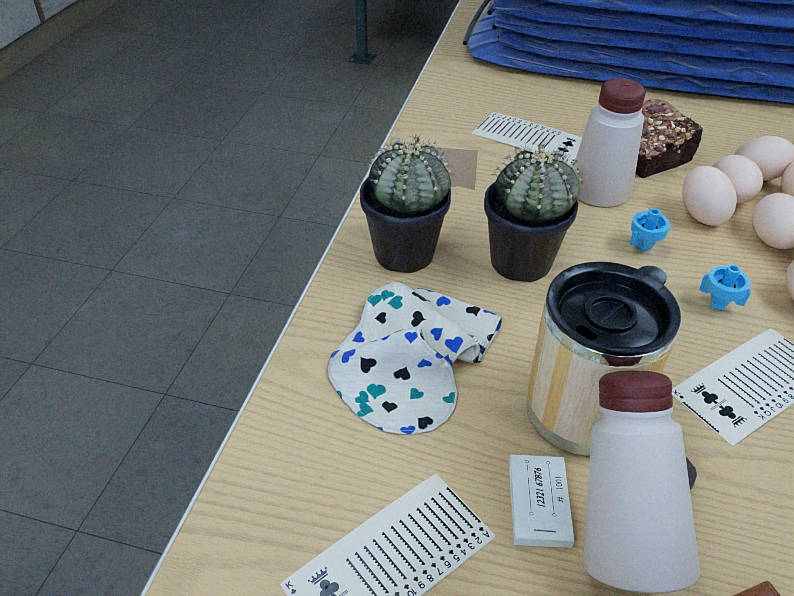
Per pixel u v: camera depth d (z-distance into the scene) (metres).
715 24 0.798
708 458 0.473
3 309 1.592
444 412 0.496
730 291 0.550
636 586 0.368
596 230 0.651
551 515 0.431
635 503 0.369
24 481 1.274
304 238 1.786
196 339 1.530
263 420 0.492
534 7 0.841
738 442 0.482
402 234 0.566
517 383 0.518
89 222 1.825
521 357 0.537
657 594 0.406
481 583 0.409
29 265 1.701
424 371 0.507
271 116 2.227
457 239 0.639
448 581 0.410
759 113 0.811
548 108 0.815
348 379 0.510
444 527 0.433
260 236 1.790
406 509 0.442
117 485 1.269
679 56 0.834
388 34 2.682
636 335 0.421
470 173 0.716
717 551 0.425
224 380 1.448
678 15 0.776
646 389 0.372
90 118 2.208
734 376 0.522
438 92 0.841
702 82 0.835
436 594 0.405
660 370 0.425
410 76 2.434
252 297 1.627
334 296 0.583
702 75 0.814
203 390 1.429
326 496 0.449
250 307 1.603
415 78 2.423
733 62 0.822
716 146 0.758
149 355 1.496
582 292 0.447
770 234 0.616
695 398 0.508
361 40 2.465
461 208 0.673
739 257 0.624
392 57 2.540
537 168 0.540
